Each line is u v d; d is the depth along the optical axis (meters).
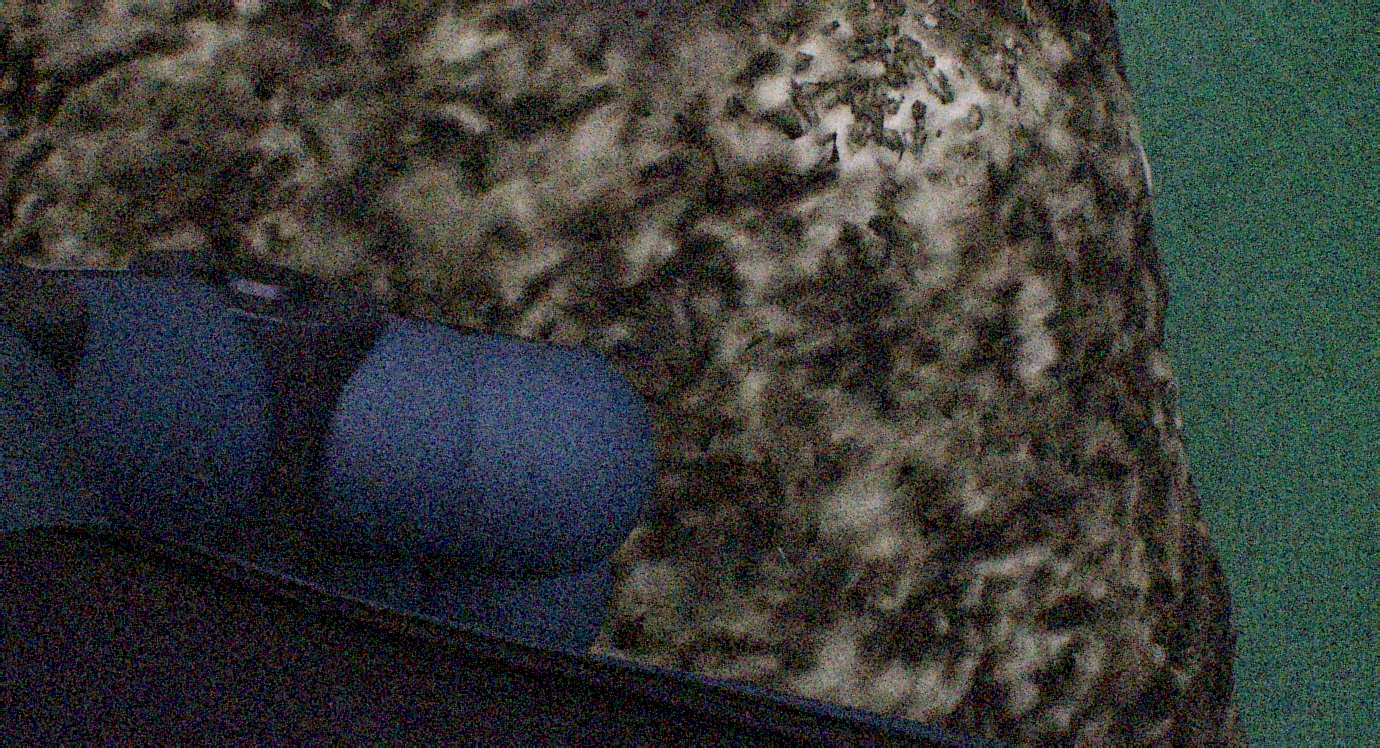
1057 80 0.157
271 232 0.140
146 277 0.087
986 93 0.150
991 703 0.154
